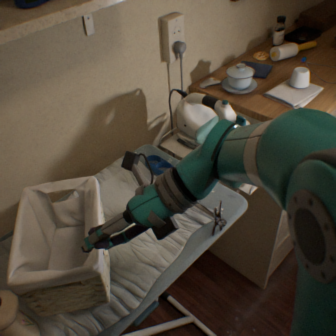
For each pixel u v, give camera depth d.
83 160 1.067
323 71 1.293
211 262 1.759
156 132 1.265
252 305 1.580
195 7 1.131
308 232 0.190
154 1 1.000
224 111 0.951
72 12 0.652
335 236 0.167
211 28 1.235
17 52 0.783
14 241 0.639
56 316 0.677
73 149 1.020
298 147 0.226
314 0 1.709
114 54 0.979
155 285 0.716
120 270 0.746
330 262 0.175
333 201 0.169
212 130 0.429
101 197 0.911
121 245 0.794
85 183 0.756
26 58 0.804
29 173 0.946
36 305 0.648
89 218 0.733
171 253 0.768
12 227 0.983
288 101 1.134
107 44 0.948
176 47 1.085
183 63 1.208
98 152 1.099
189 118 1.023
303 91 1.178
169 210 0.462
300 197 0.194
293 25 1.641
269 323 1.516
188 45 1.186
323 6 1.627
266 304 1.579
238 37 1.379
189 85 1.285
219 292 1.637
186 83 1.268
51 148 0.963
